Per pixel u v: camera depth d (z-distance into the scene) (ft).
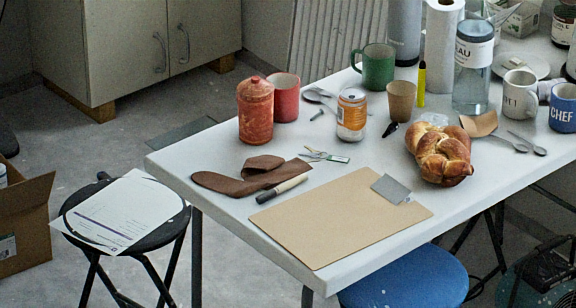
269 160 10.823
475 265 13.986
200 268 11.206
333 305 13.389
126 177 12.343
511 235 14.417
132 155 15.287
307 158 10.982
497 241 13.436
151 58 15.878
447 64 11.722
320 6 15.166
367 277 11.369
